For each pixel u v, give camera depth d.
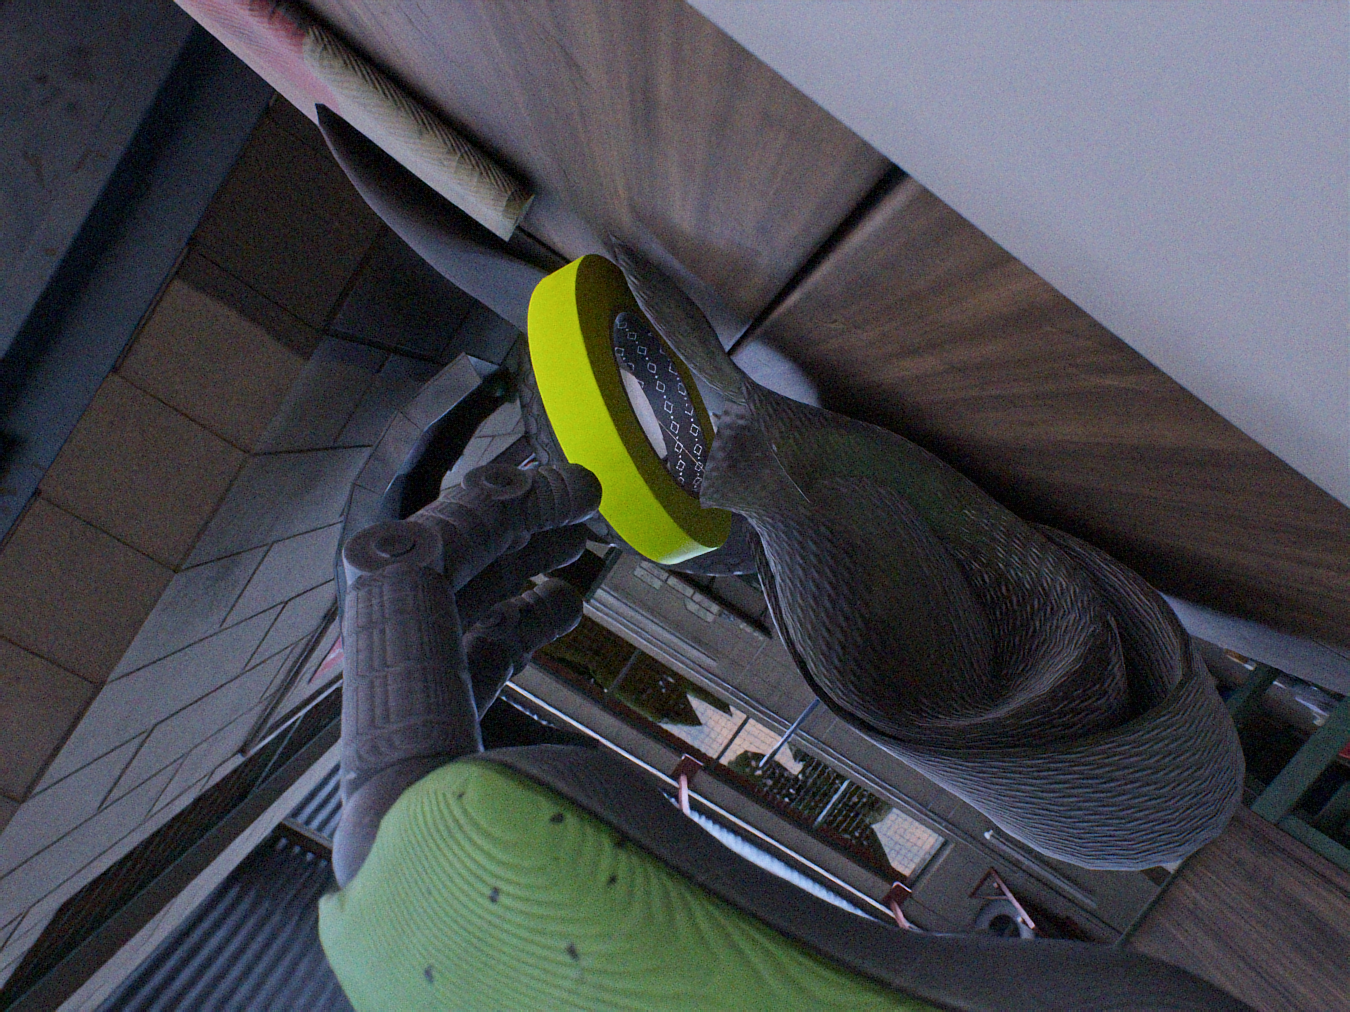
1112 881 5.487
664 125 0.103
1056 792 0.135
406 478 1.183
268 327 0.791
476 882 0.052
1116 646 0.132
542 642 0.145
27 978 1.575
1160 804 0.139
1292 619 0.134
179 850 1.998
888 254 0.096
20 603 0.821
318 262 0.784
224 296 0.784
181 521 0.816
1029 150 0.058
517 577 0.138
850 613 0.158
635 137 0.115
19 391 0.787
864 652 0.156
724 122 0.089
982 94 0.055
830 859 5.333
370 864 0.058
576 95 0.114
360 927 0.055
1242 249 0.054
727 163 0.101
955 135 0.062
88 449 0.799
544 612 0.144
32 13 0.748
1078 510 0.157
